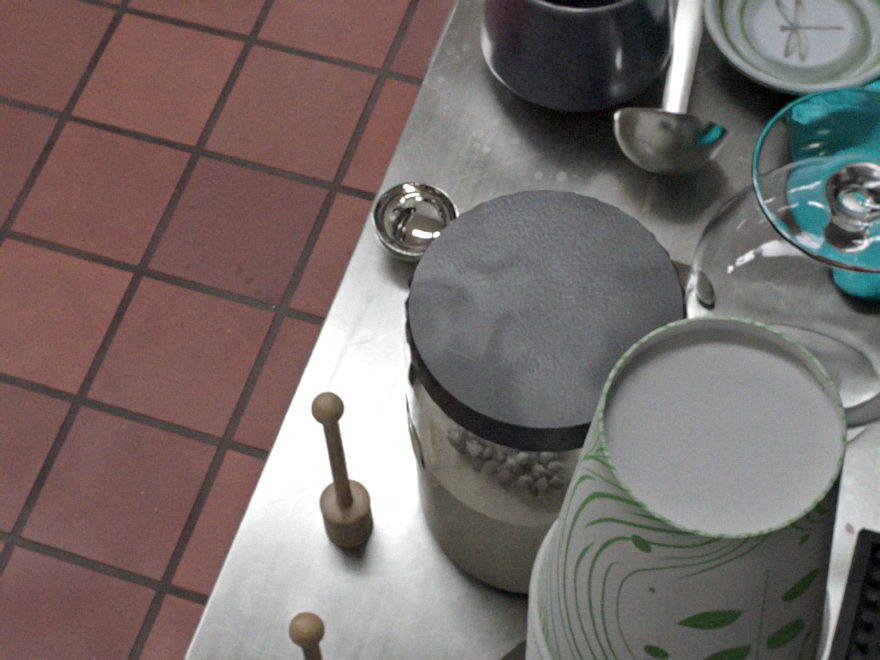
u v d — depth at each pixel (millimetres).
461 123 835
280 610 721
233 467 1762
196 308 1852
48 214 1914
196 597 1698
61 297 1863
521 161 823
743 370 396
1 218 1913
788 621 417
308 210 1906
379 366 774
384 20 2028
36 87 1997
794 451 386
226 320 1844
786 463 385
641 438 389
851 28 844
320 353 778
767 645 421
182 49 2017
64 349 1833
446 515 688
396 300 789
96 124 1971
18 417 1796
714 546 375
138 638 1680
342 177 1927
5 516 1744
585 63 792
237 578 728
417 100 842
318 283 1862
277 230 1895
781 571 390
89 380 1815
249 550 734
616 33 781
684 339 401
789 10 851
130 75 2002
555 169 821
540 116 835
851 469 743
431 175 821
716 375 396
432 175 821
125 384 1811
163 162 1942
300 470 751
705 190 812
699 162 789
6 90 1997
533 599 478
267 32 2025
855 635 706
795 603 411
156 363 1822
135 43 2024
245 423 1785
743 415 391
